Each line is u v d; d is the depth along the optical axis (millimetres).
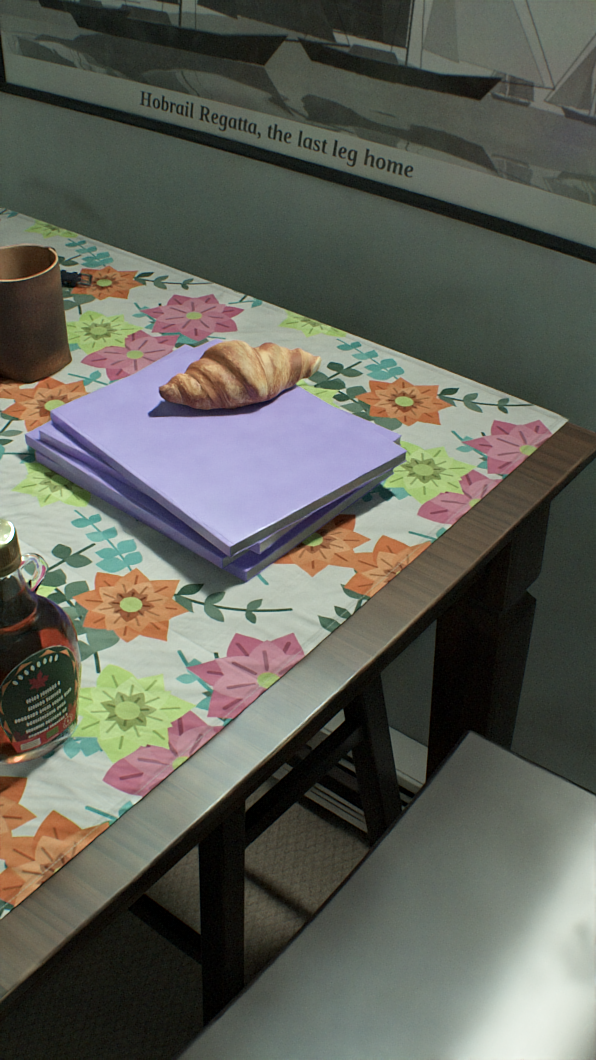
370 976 796
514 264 1184
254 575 869
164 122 1375
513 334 1227
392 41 1130
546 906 830
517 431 1010
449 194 1178
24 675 685
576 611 1354
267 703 774
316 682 788
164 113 1370
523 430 1012
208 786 720
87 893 659
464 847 872
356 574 870
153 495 894
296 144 1270
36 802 708
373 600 850
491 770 919
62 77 1448
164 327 1155
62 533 910
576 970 791
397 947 813
